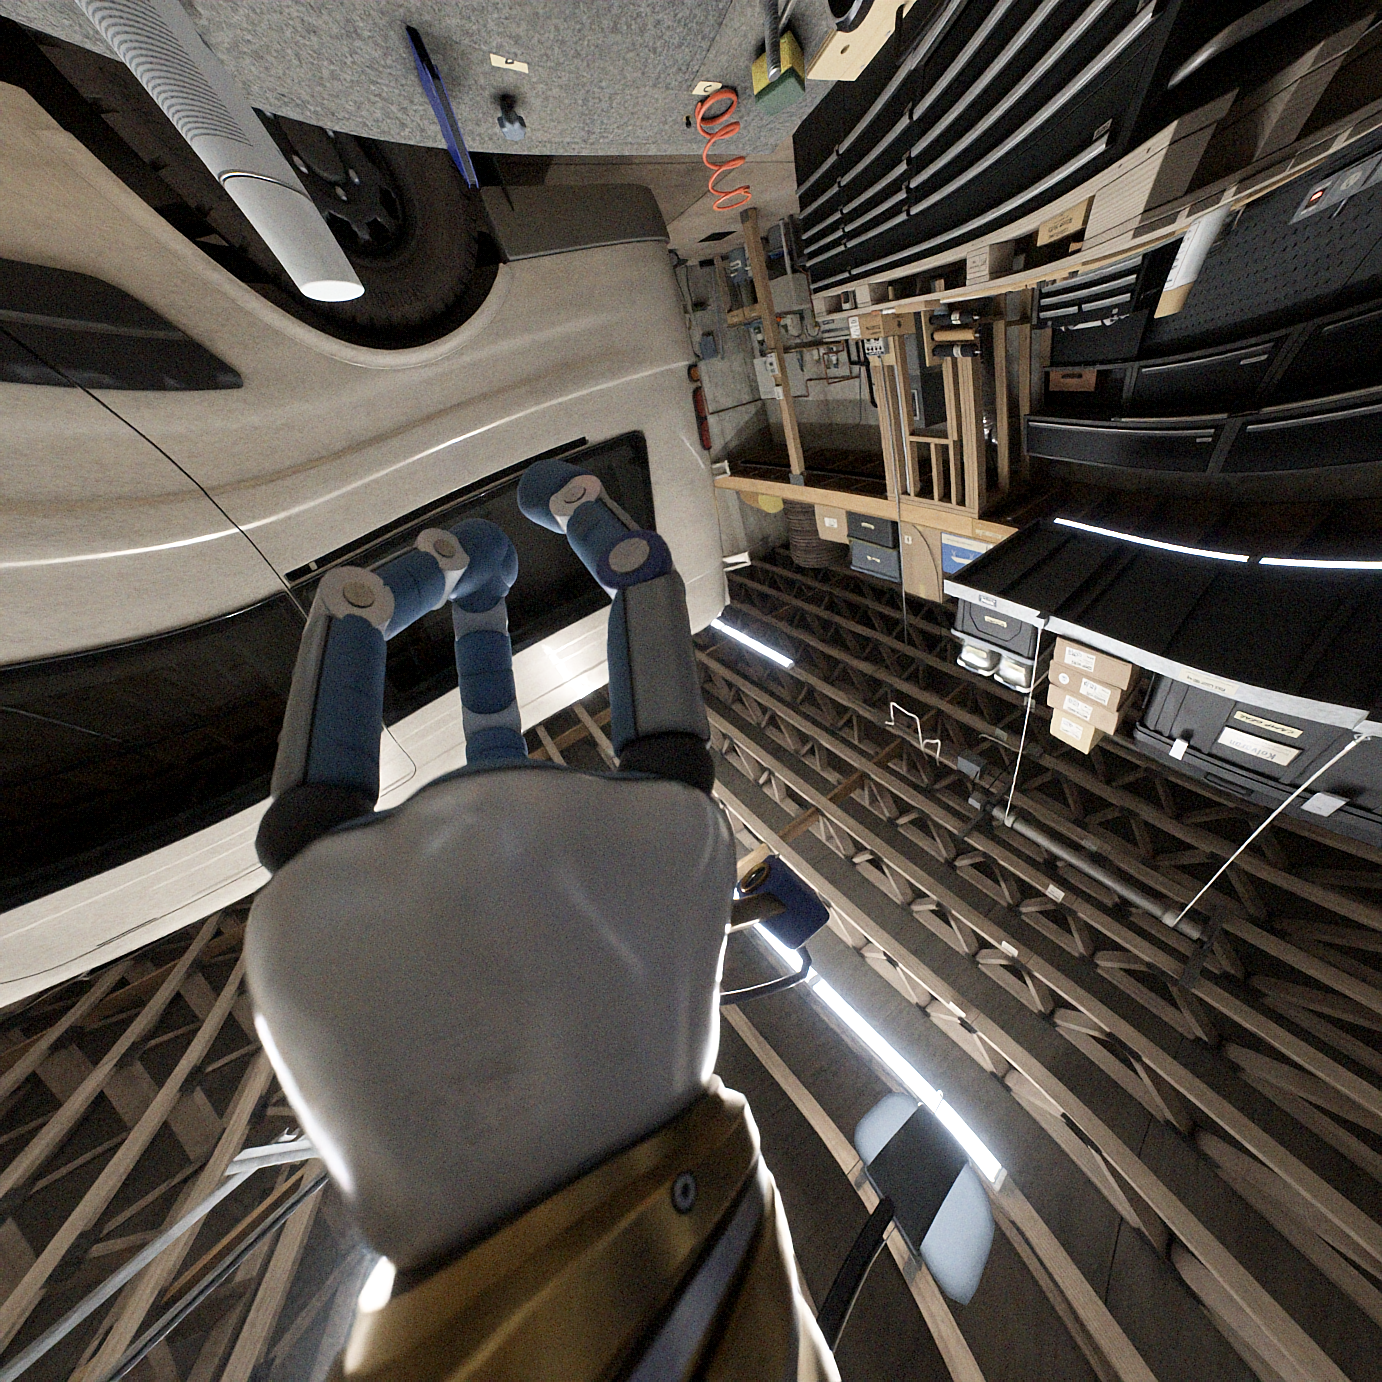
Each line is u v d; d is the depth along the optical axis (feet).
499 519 11.810
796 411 20.462
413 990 0.172
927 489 14.917
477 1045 0.173
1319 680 5.079
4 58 5.406
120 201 3.766
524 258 5.081
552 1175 0.171
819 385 18.595
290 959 0.175
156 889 5.544
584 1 1.698
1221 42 3.446
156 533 4.226
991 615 8.316
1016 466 13.803
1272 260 7.975
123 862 5.217
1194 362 8.505
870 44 2.262
